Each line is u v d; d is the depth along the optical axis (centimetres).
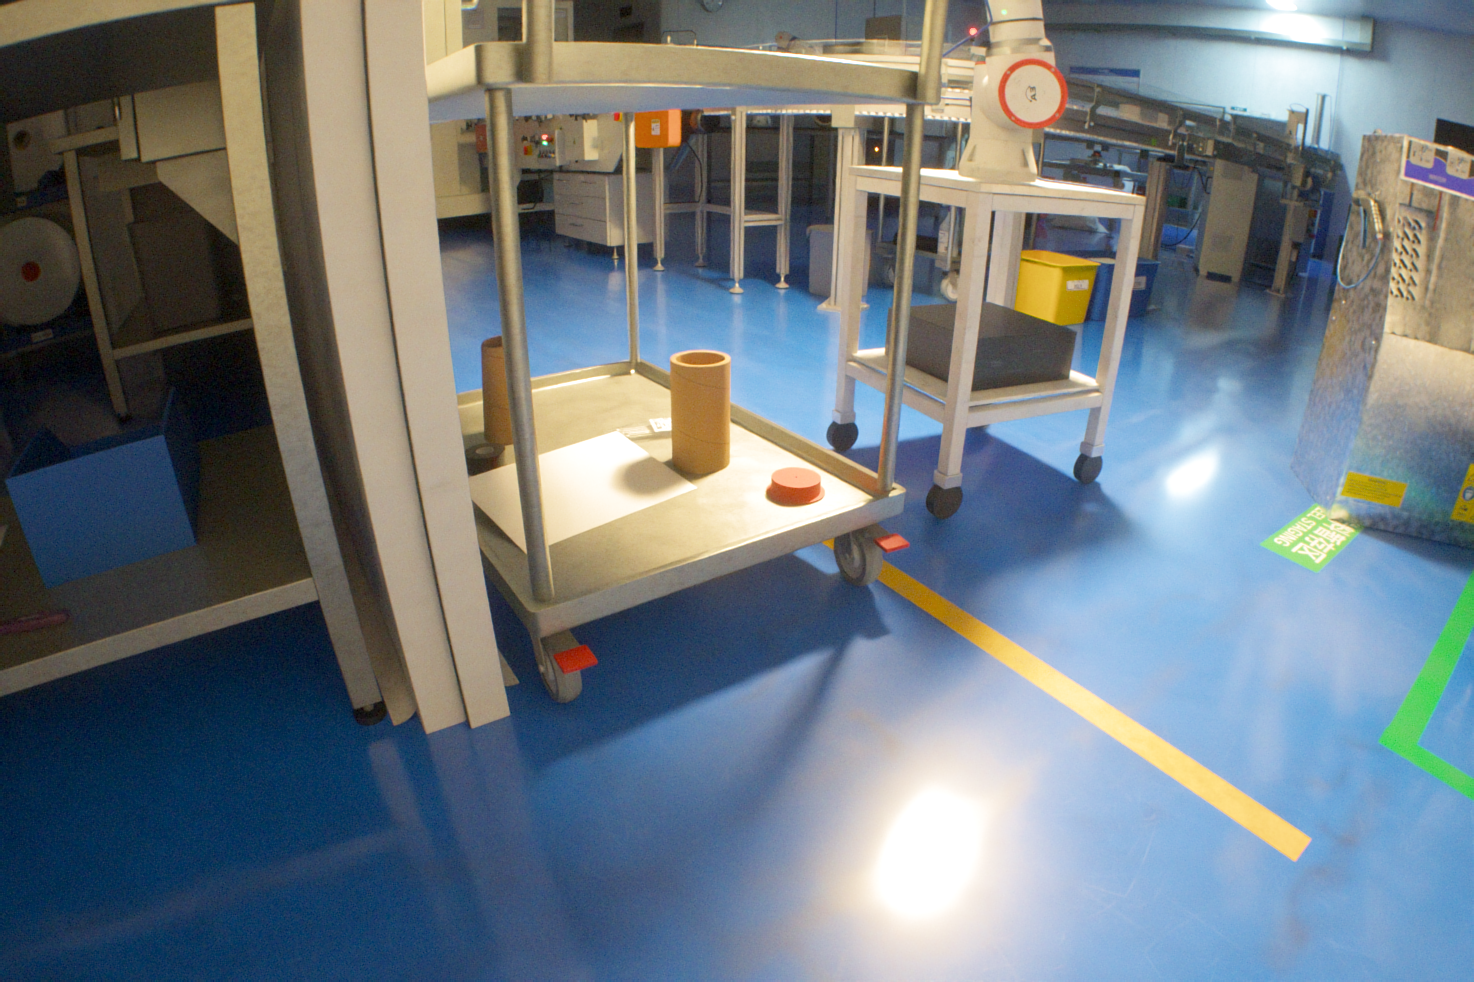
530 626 86.9
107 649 69.2
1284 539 138.2
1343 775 82.7
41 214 260.1
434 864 74.1
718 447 123.1
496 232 67.6
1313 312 390.8
